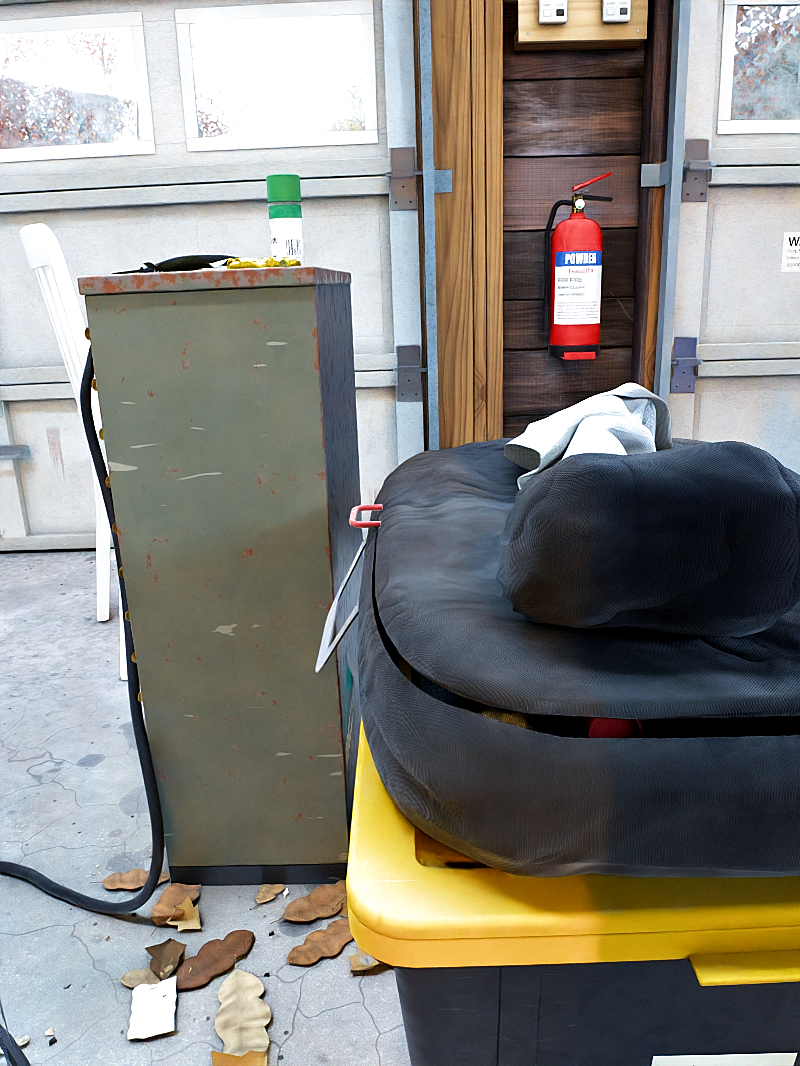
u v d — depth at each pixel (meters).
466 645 0.499
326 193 2.209
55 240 1.406
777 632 0.492
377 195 2.244
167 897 1.066
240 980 0.932
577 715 0.446
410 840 0.541
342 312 1.240
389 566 0.651
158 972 0.948
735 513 0.427
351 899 0.497
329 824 1.060
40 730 1.501
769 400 2.411
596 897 0.484
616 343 2.477
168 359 0.877
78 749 1.434
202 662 0.989
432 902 0.486
